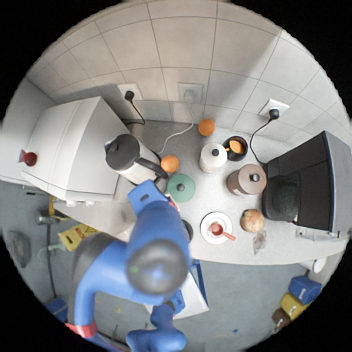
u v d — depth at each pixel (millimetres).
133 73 324
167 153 549
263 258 420
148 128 585
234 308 1058
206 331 1003
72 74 298
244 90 313
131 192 247
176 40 205
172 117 546
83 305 96
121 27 162
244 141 466
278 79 226
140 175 399
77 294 103
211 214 466
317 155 202
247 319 975
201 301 547
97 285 124
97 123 348
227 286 1146
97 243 155
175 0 94
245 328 927
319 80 142
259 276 1119
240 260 432
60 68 251
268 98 306
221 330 979
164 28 173
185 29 172
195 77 314
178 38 199
